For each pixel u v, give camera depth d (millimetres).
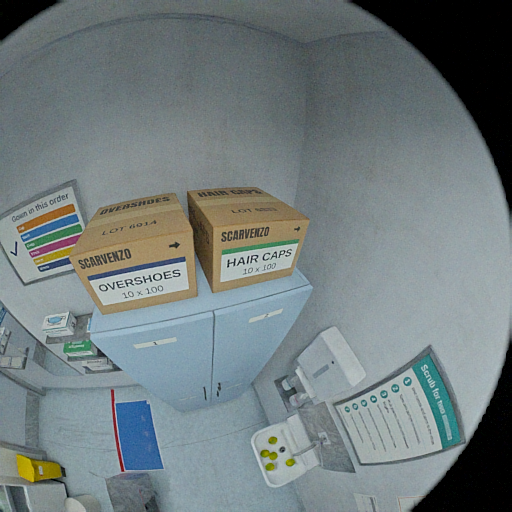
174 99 388
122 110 368
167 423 1529
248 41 232
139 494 644
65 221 542
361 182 389
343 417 522
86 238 350
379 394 359
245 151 568
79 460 965
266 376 1440
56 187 445
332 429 579
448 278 151
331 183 519
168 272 400
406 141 163
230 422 1536
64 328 732
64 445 1053
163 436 1407
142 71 285
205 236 434
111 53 193
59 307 800
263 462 767
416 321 263
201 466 1150
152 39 192
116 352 444
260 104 440
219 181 632
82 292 787
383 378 363
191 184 615
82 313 877
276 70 330
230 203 462
